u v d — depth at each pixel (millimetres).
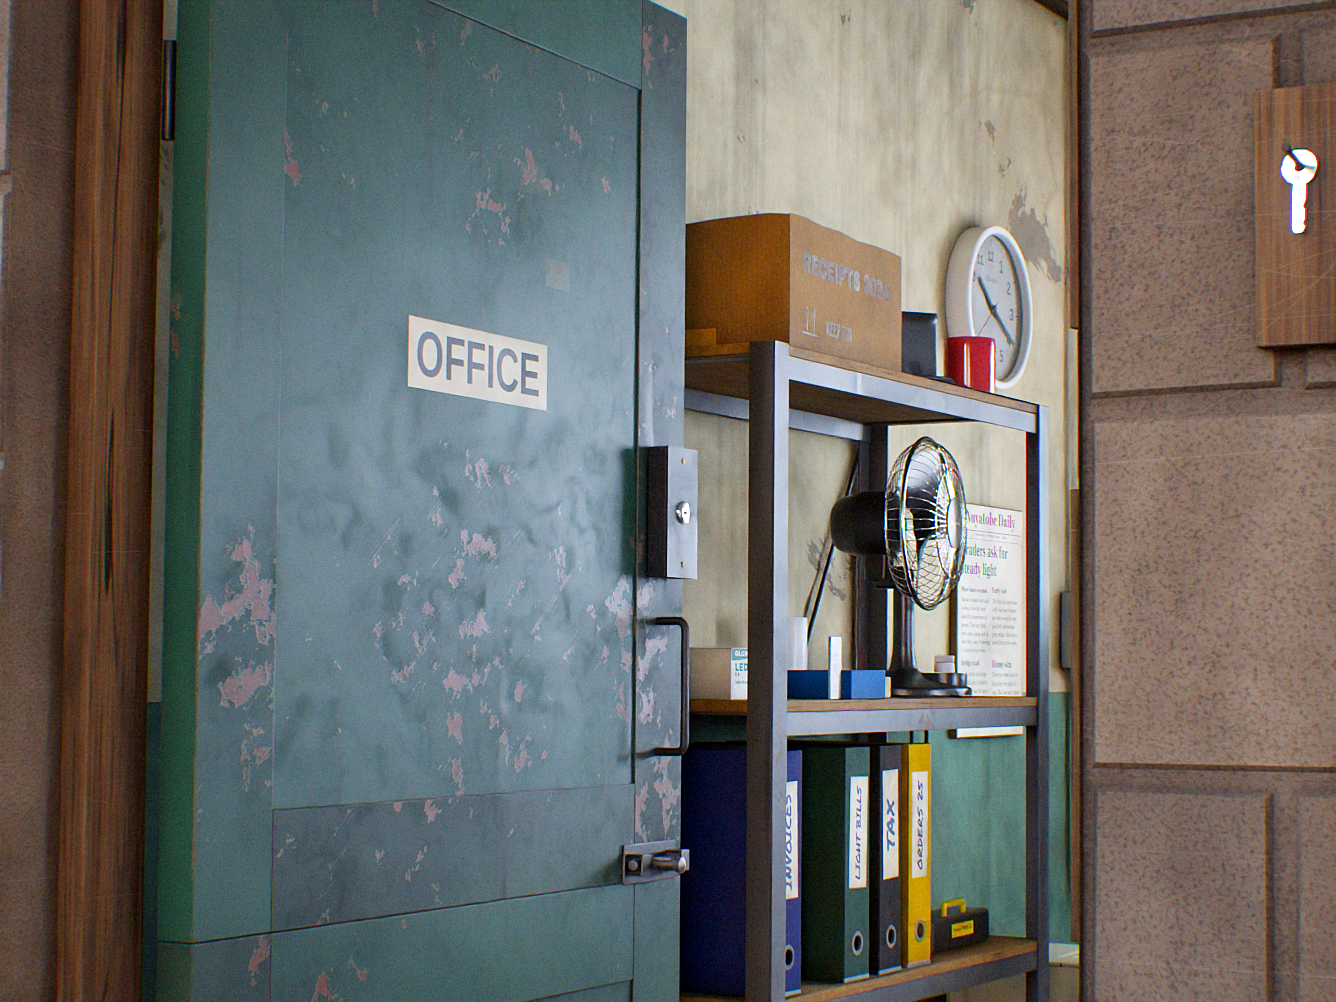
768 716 3173
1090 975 1580
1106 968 1570
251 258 2249
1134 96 1596
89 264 2151
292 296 2306
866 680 3479
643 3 2900
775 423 3197
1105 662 1584
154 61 2213
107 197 2158
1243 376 1550
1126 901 1567
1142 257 1587
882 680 3535
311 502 2323
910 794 3555
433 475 2501
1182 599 1560
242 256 2237
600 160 2810
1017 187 4765
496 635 2596
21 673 2096
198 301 2194
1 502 2089
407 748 2449
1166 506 1570
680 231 2966
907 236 4335
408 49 2481
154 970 2661
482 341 2580
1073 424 4981
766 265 3293
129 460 2173
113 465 2156
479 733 2563
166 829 2174
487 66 2608
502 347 2613
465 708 2541
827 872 3386
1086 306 1610
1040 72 4881
